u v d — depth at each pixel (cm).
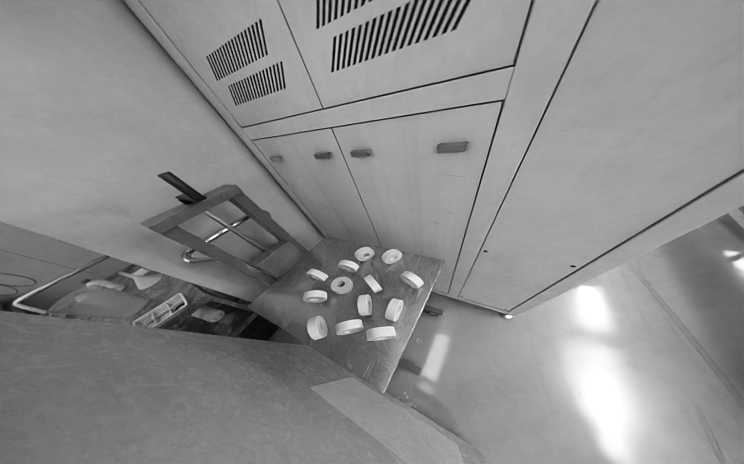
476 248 65.7
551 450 73.9
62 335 32.5
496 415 84.0
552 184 37.9
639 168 30.4
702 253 118.9
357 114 41.5
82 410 22.5
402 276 52.6
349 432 43.7
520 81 27.3
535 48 24.2
